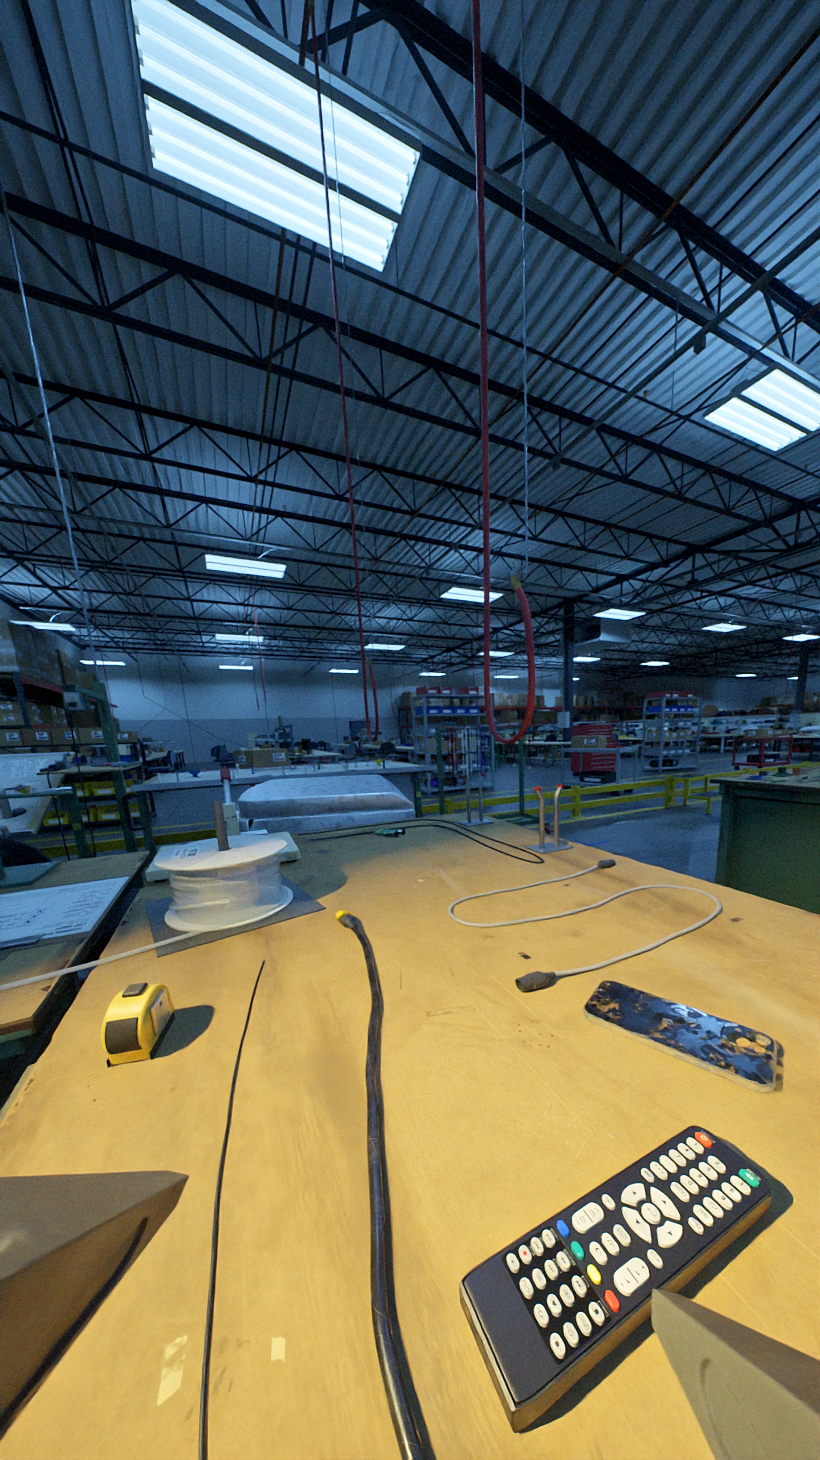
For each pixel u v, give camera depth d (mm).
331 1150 292
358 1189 266
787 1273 219
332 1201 260
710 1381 54
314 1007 446
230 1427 176
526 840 1094
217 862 629
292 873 886
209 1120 317
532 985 459
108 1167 285
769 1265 223
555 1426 173
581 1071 352
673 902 683
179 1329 205
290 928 632
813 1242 232
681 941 559
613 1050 374
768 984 462
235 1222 250
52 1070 371
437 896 738
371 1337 201
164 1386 187
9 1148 300
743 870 2169
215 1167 282
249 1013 437
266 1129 309
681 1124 303
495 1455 167
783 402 3598
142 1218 58
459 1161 281
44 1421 179
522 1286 204
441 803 3576
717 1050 359
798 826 1930
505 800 3998
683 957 520
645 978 479
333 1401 182
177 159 2005
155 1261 232
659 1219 230
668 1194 243
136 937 618
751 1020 407
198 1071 365
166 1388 186
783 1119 304
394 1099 331
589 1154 283
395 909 689
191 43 1655
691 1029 384
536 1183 266
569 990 462
